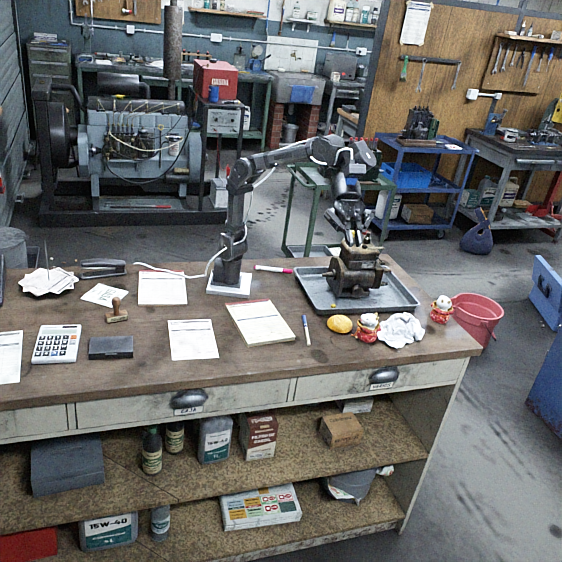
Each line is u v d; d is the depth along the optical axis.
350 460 1.777
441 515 2.165
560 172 4.956
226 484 1.636
